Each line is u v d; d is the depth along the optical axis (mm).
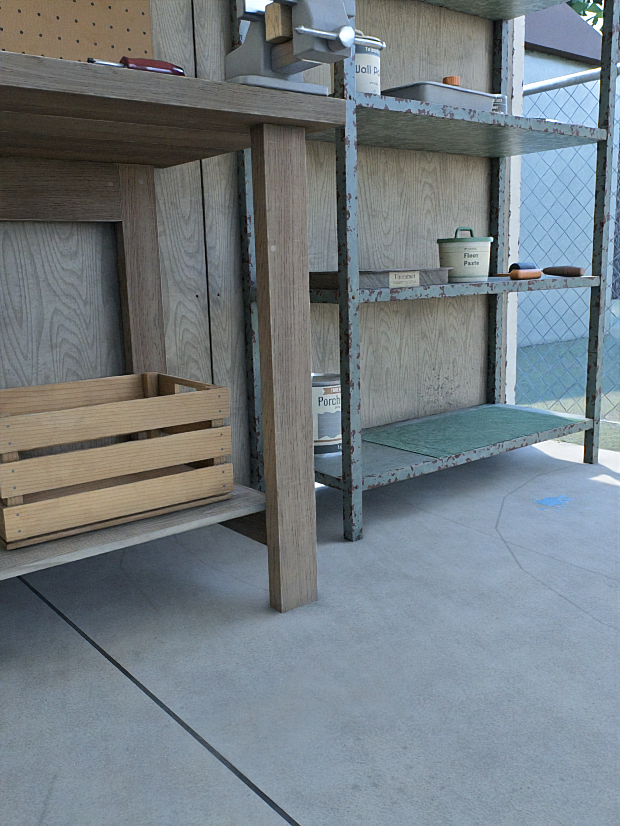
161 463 1298
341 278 1628
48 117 1127
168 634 1318
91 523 1256
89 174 1594
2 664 1233
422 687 1131
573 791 902
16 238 1573
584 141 2146
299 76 1202
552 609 1370
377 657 1221
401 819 865
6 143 1343
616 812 866
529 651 1226
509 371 2655
